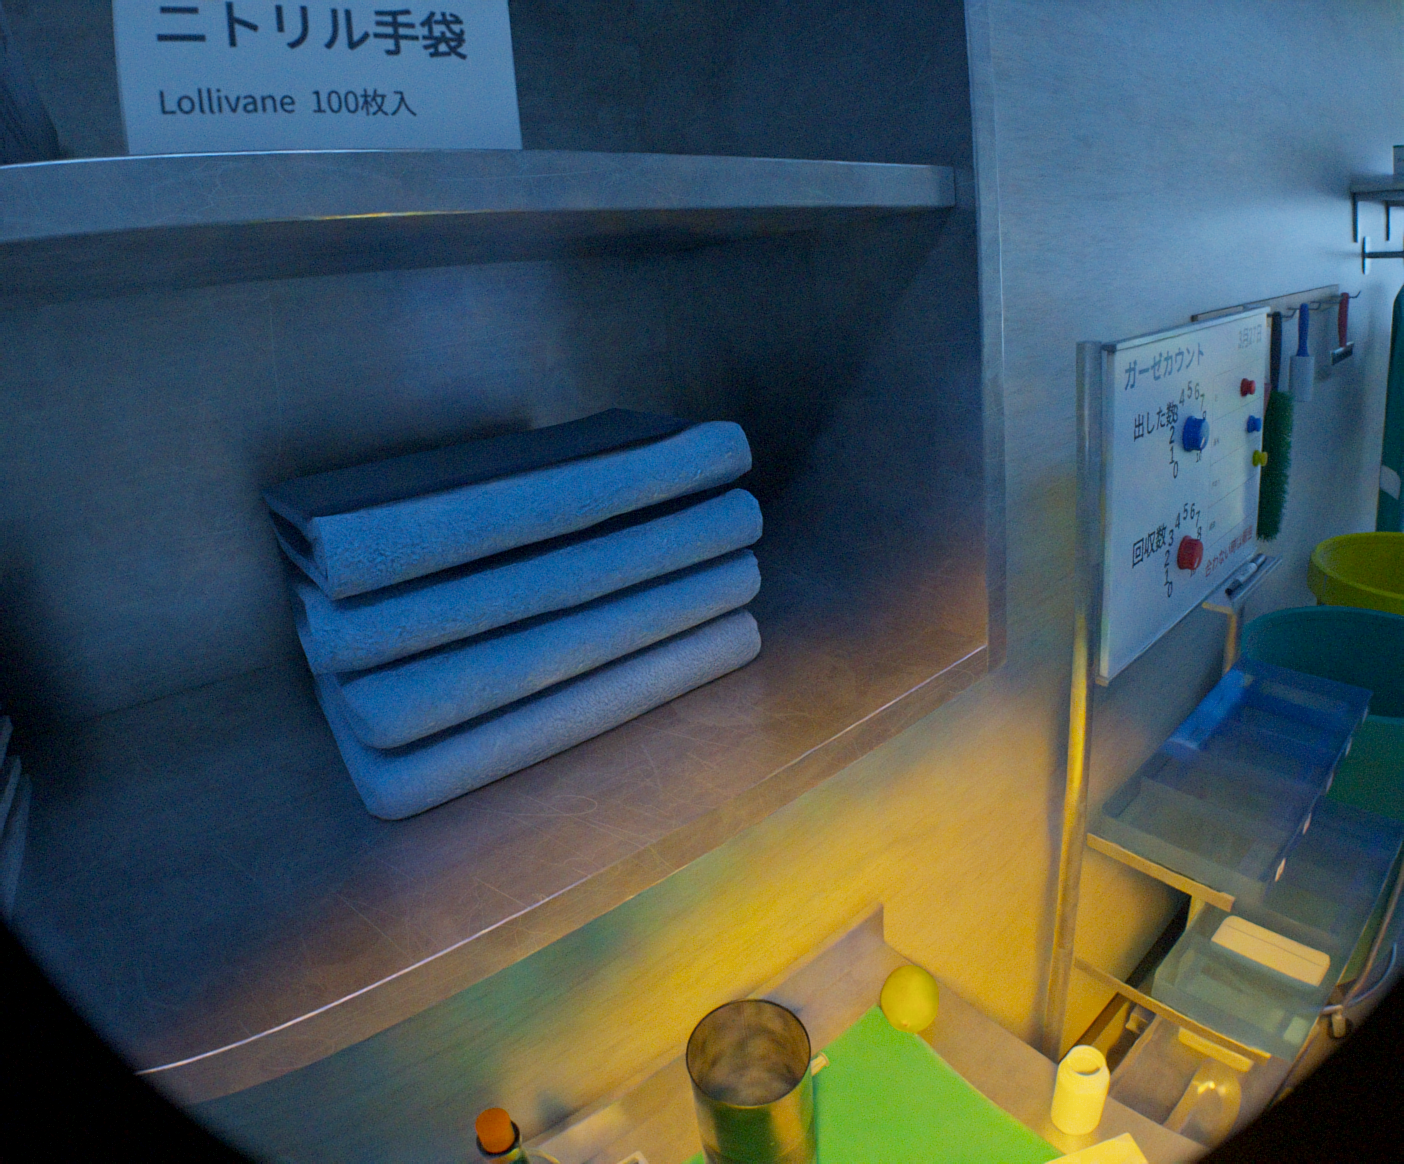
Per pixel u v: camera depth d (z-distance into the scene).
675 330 0.598
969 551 0.410
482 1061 0.577
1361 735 1.158
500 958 0.246
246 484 0.437
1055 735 1.119
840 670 0.398
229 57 0.203
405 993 0.226
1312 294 1.750
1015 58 0.890
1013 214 0.912
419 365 0.494
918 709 0.377
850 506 0.477
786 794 0.324
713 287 0.549
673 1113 0.678
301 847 0.286
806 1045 0.571
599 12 0.546
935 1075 0.691
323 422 0.461
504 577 0.314
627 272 0.582
